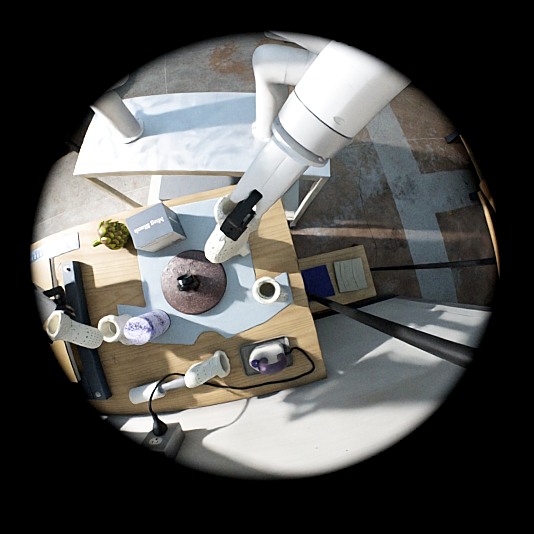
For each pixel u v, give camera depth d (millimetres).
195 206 648
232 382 602
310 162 199
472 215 1542
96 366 564
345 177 1526
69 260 620
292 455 347
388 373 546
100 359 592
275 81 458
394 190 1531
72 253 622
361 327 975
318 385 587
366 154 1553
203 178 1157
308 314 630
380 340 776
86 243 627
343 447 335
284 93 513
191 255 612
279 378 608
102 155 676
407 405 394
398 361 590
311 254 1459
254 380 605
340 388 543
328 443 358
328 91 145
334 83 139
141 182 1471
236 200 248
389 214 1509
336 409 460
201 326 612
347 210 1500
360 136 1568
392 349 677
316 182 765
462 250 1505
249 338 617
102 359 592
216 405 590
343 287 1281
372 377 551
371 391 490
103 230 538
